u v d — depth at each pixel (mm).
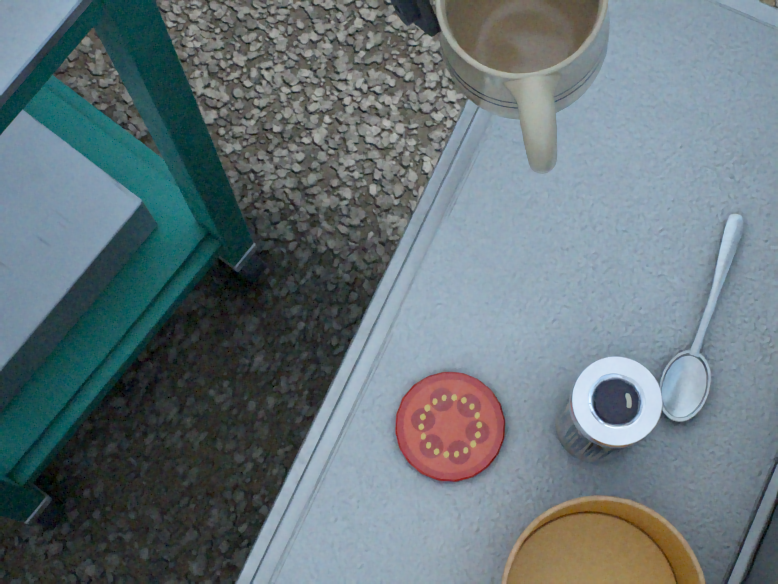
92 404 1732
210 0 2026
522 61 944
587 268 1045
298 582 1006
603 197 1054
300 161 1987
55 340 1702
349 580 1007
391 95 2003
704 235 1049
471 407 1021
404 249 1103
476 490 1017
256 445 1920
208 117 1997
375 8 2024
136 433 1923
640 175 1056
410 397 1022
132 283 1733
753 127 1062
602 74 1069
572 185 1055
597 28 847
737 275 1044
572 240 1048
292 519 1033
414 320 1038
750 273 1044
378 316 1060
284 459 1917
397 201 1977
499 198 1053
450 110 1999
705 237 1048
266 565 1027
